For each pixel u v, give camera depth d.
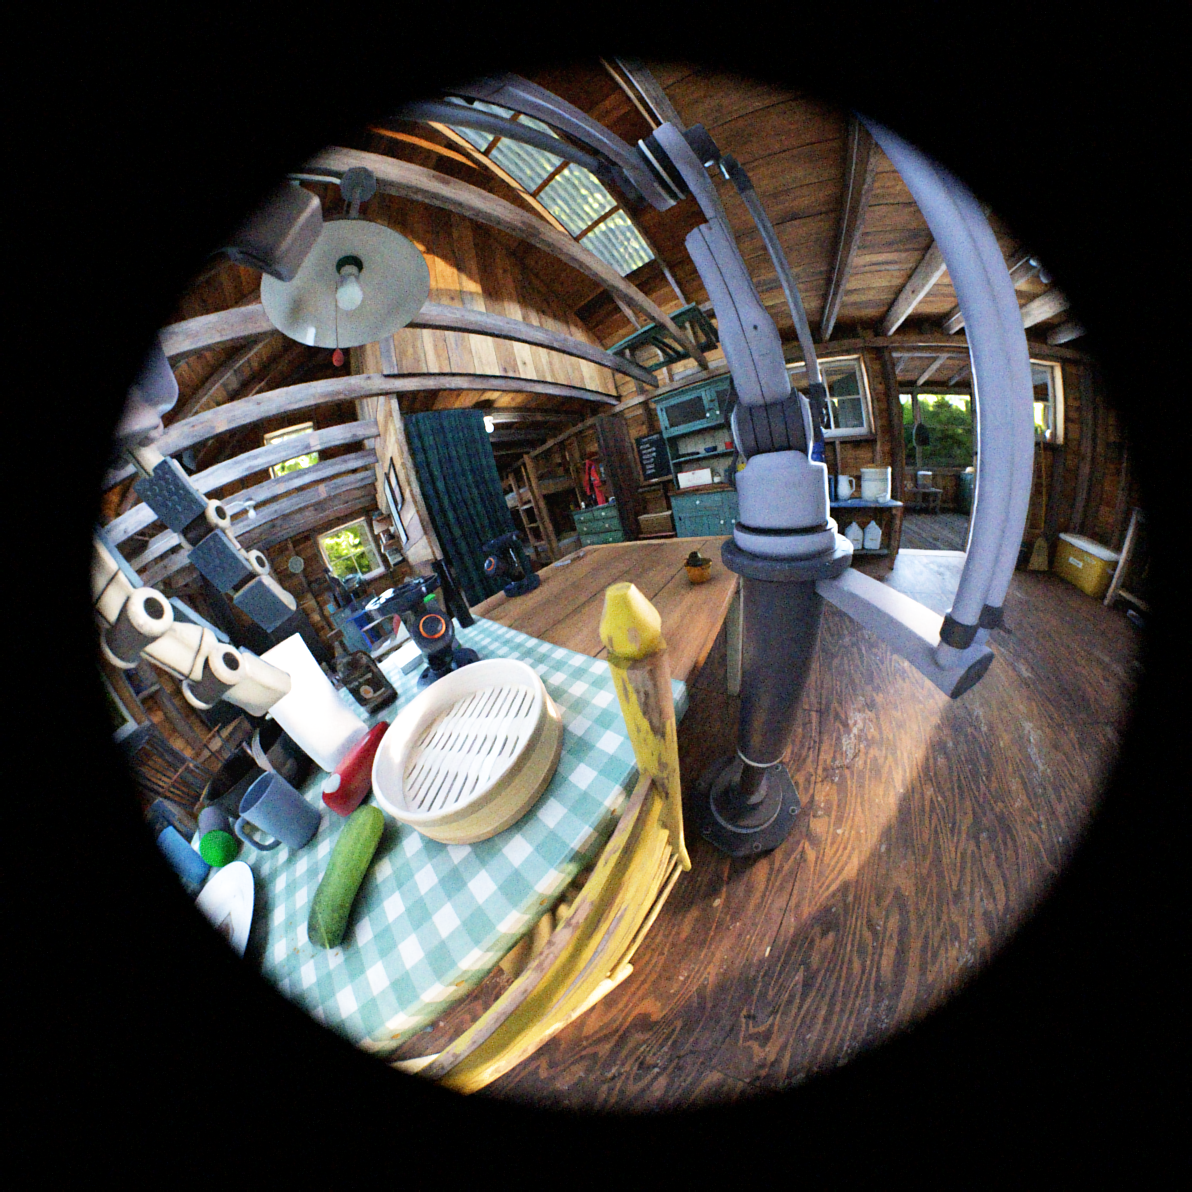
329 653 2.220
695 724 0.974
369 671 0.339
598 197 0.647
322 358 1.349
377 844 0.115
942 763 0.347
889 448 1.401
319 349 1.231
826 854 0.351
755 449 0.218
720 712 0.992
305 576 1.946
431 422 1.161
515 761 0.179
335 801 0.132
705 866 0.455
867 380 1.175
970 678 0.062
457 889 0.101
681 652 0.366
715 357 1.932
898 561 1.539
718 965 0.185
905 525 2.174
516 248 1.061
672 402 2.079
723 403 1.840
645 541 1.097
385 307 0.232
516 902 0.099
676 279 1.392
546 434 3.232
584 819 0.170
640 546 1.033
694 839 0.544
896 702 0.647
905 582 1.267
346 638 2.180
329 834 0.108
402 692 0.407
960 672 0.067
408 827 0.150
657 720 0.102
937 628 0.098
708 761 0.796
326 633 2.204
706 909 0.337
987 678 0.420
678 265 1.240
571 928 0.050
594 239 1.055
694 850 0.511
